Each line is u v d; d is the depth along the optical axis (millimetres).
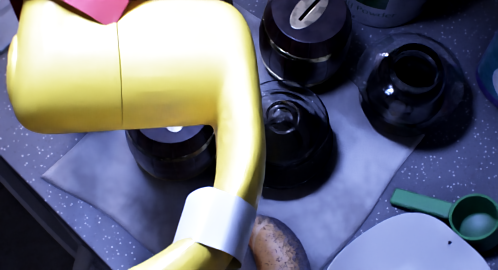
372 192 1066
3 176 1698
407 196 1051
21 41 527
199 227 508
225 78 537
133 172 1064
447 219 1028
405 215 1011
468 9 1155
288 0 1018
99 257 1031
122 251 1033
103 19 526
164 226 1043
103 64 522
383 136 1090
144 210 1049
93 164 1066
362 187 1067
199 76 534
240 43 540
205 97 540
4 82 1099
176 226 1044
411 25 1145
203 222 509
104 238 1037
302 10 1014
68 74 519
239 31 544
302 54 1014
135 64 525
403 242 1018
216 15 544
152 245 1035
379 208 1061
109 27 527
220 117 549
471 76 1123
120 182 1059
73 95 523
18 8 591
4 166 1687
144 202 1052
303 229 1048
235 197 516
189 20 538
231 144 535
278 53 1028
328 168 1075
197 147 974
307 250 1039
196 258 505
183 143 959
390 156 1082
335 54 1027
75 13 526
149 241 1036
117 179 1060
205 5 550
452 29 1145
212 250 511
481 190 1073
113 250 1033
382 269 1021
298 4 1017
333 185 1068
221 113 547
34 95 521
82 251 1397
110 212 1046
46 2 523
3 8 1137
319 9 1015
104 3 527
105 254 1031
